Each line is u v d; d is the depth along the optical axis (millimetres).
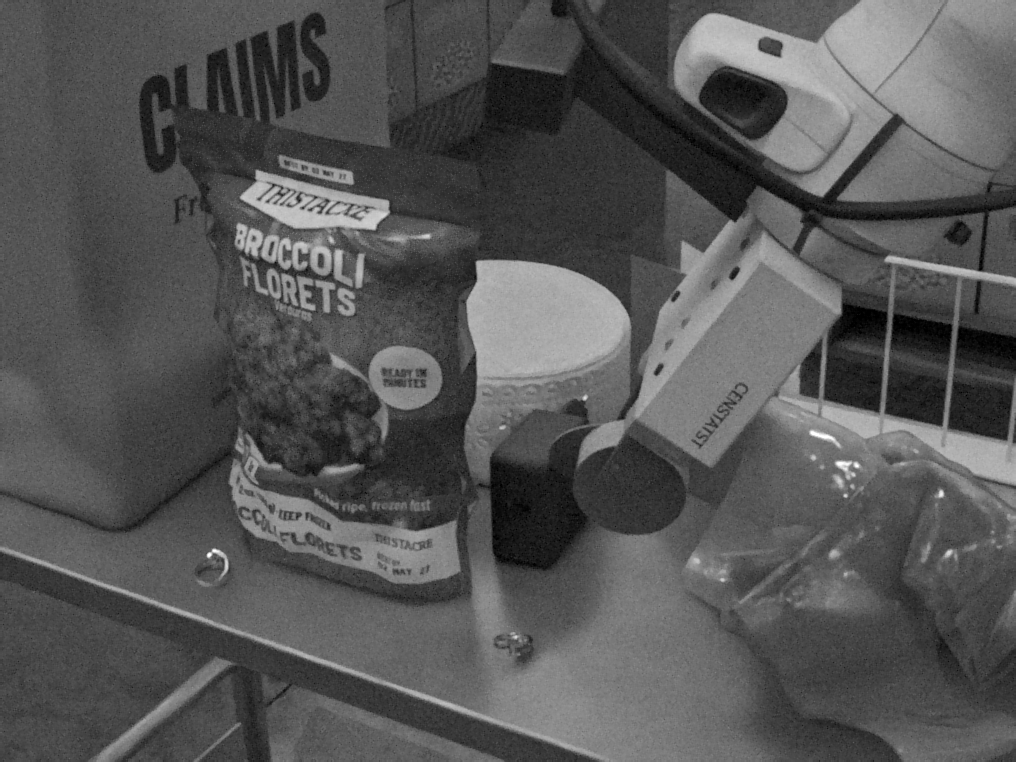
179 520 996
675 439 697
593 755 797
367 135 1129
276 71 1029
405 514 894
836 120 644
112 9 893
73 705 2446
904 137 637
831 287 675
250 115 1013
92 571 949
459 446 882
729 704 828
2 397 1007
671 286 961
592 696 836
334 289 849
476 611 905
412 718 849
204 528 987
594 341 1036
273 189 885
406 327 843
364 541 907
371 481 884
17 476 1016
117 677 2505
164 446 995
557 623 893
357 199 853
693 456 699
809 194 644
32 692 2476
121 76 910
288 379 875
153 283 969
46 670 2524
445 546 905
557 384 1007
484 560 949
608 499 763
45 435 994
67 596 957
